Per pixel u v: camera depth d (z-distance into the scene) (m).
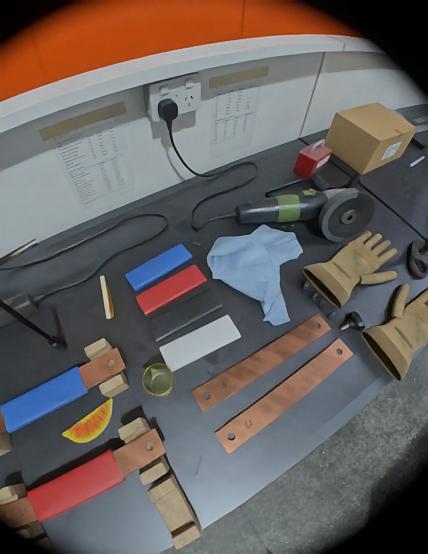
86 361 0.494
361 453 1.122
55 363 0.493
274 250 0.600
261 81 0.610
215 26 0.664
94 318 0.539
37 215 0.588
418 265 0.587
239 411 0.446
